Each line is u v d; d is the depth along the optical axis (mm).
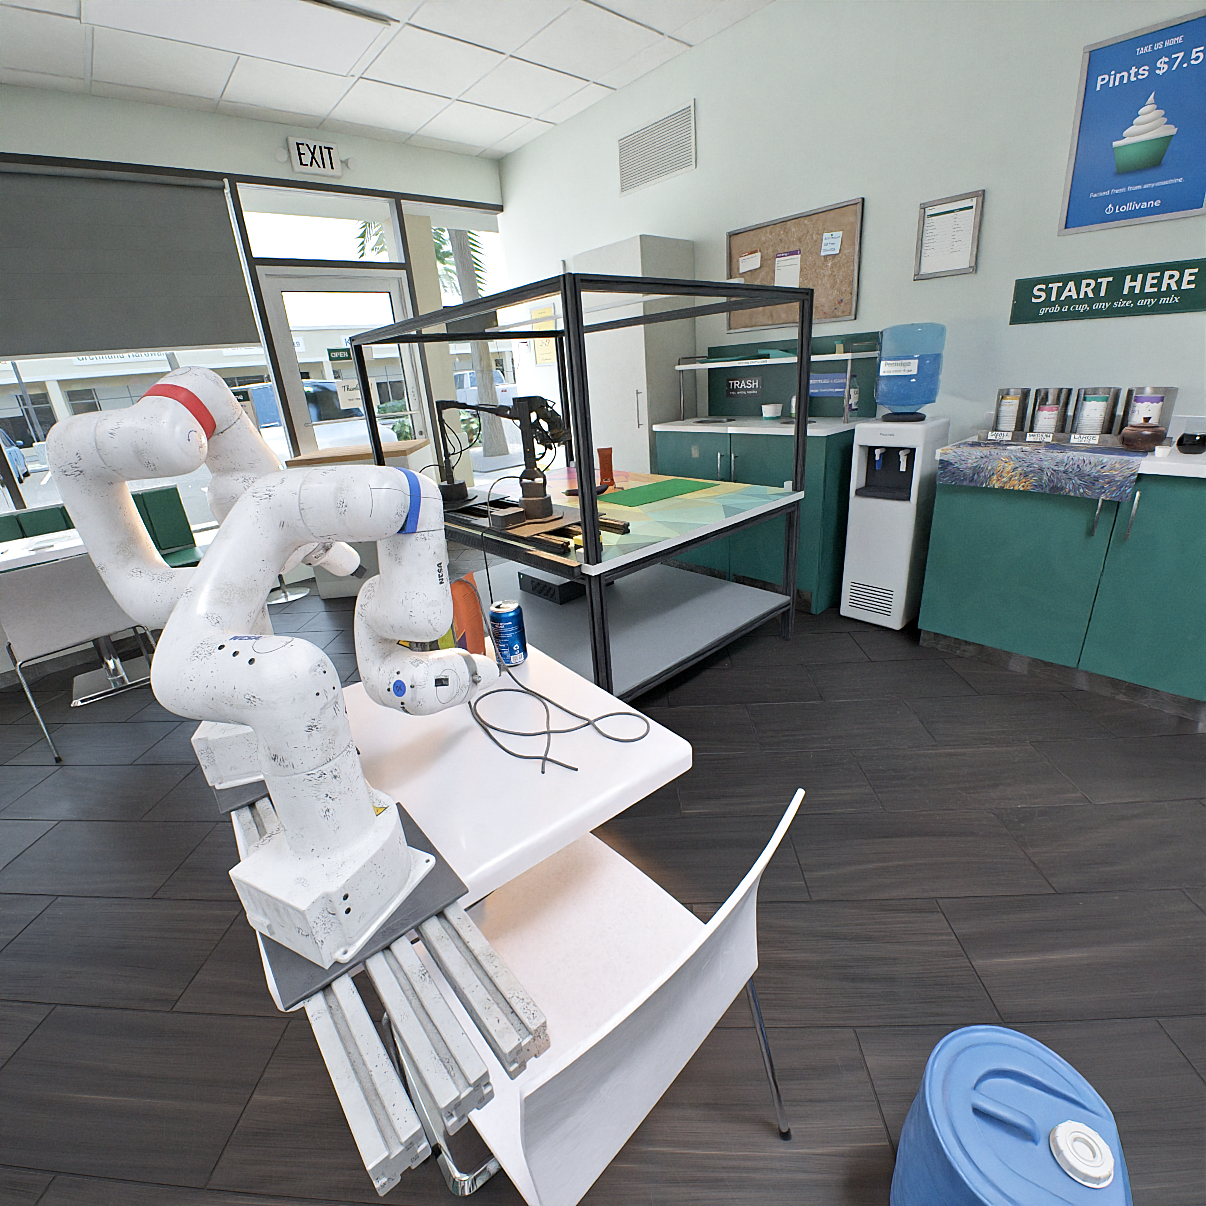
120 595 686
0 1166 988
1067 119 2075
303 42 2669
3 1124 1052
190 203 3306
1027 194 2235
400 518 591
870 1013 1158
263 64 2845
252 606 567
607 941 887
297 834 506
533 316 4736
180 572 705
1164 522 1811
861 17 2455
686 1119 1015
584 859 1031
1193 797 1610
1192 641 1841
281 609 3696
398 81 3160
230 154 3386
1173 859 1424
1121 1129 930
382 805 582
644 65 3217
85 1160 996
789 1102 1025
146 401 614
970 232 2408
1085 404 2130
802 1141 968
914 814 1659
